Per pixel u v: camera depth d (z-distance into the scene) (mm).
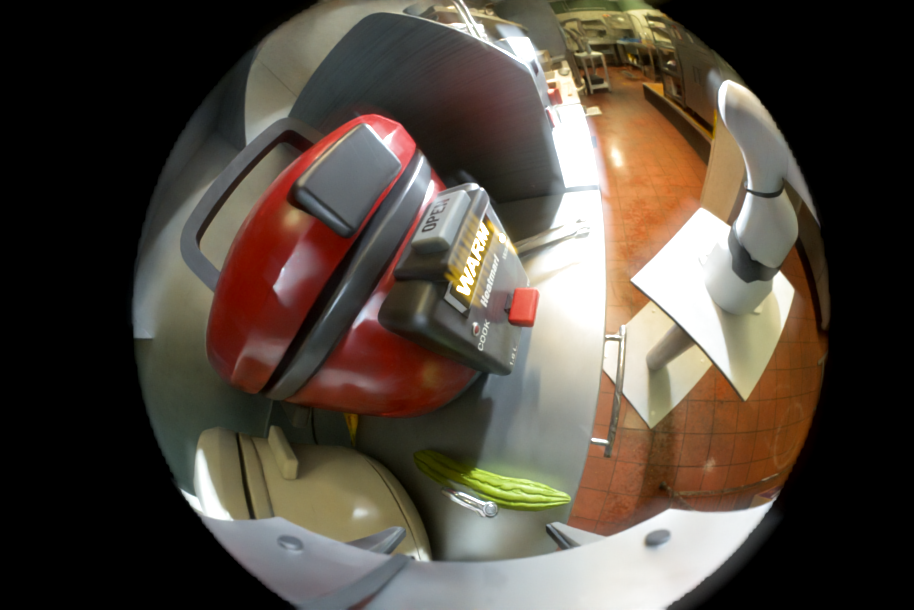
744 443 401
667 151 1217
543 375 231
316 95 206
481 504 153
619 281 1044
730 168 468
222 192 70
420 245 97
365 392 137
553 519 154
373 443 290
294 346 94
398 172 102
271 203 62
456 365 185
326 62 148
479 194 108
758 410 415
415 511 196
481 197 108
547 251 302
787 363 360
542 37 1440
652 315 880
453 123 269
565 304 255
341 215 78
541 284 283
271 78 177
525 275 216
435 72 190
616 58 2849
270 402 344
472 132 280
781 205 77
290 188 60
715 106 354
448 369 180
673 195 1059
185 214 141
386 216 102
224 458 74
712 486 409
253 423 300
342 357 107
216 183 63
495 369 176
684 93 806
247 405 295
